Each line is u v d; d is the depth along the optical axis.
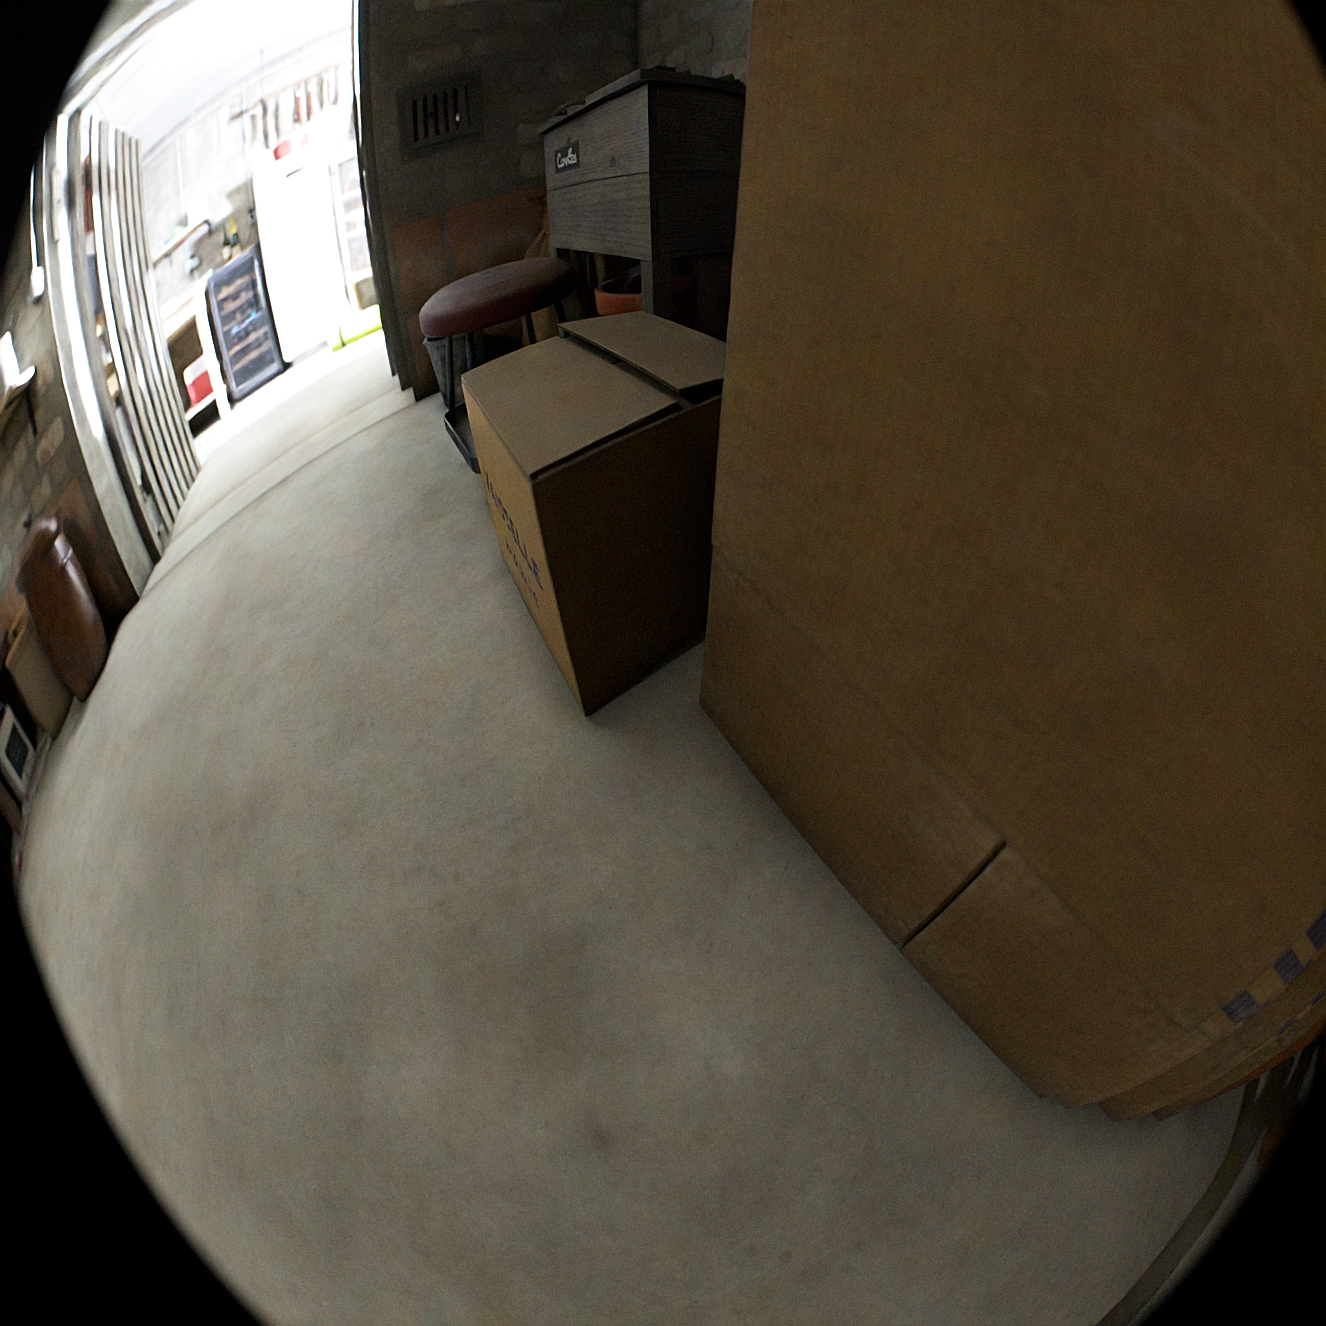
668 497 0.422
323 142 1.756
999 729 0.197
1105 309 0.109
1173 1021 0.080
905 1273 0.100
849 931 0.317
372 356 1.684
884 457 0.225
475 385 0.456
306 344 2.030
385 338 1.183
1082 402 0.129
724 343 0.513
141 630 0.454
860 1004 0.273
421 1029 0.234
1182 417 0.090
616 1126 0.212
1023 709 0.183
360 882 0.309
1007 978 0.204
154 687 0.370
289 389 1.649
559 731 0.456
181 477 0.844
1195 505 0.092
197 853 0.239
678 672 0.513
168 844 0.217
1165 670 0.112
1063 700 0.162
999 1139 0.159
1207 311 0.068
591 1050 0.253
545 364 0.478
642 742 0.451
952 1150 0.168
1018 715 0.186
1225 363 0.067
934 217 0.161
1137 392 0.106
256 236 1.665
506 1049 0.242
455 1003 0.259
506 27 0.777
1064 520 0.148
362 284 2.541
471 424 0.514
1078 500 0.140
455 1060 0.225
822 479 0.266
